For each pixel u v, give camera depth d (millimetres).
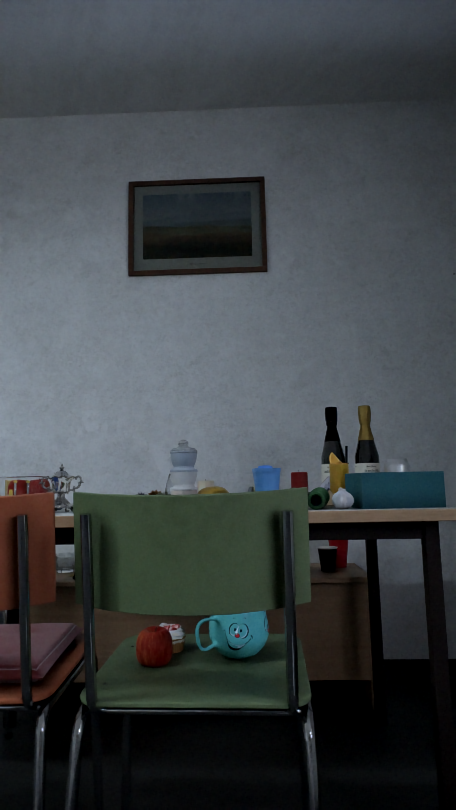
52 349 2603
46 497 1029
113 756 1702
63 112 2741
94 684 960
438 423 2487
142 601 945
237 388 2544
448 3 2158
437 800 1434
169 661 1158
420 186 2644
